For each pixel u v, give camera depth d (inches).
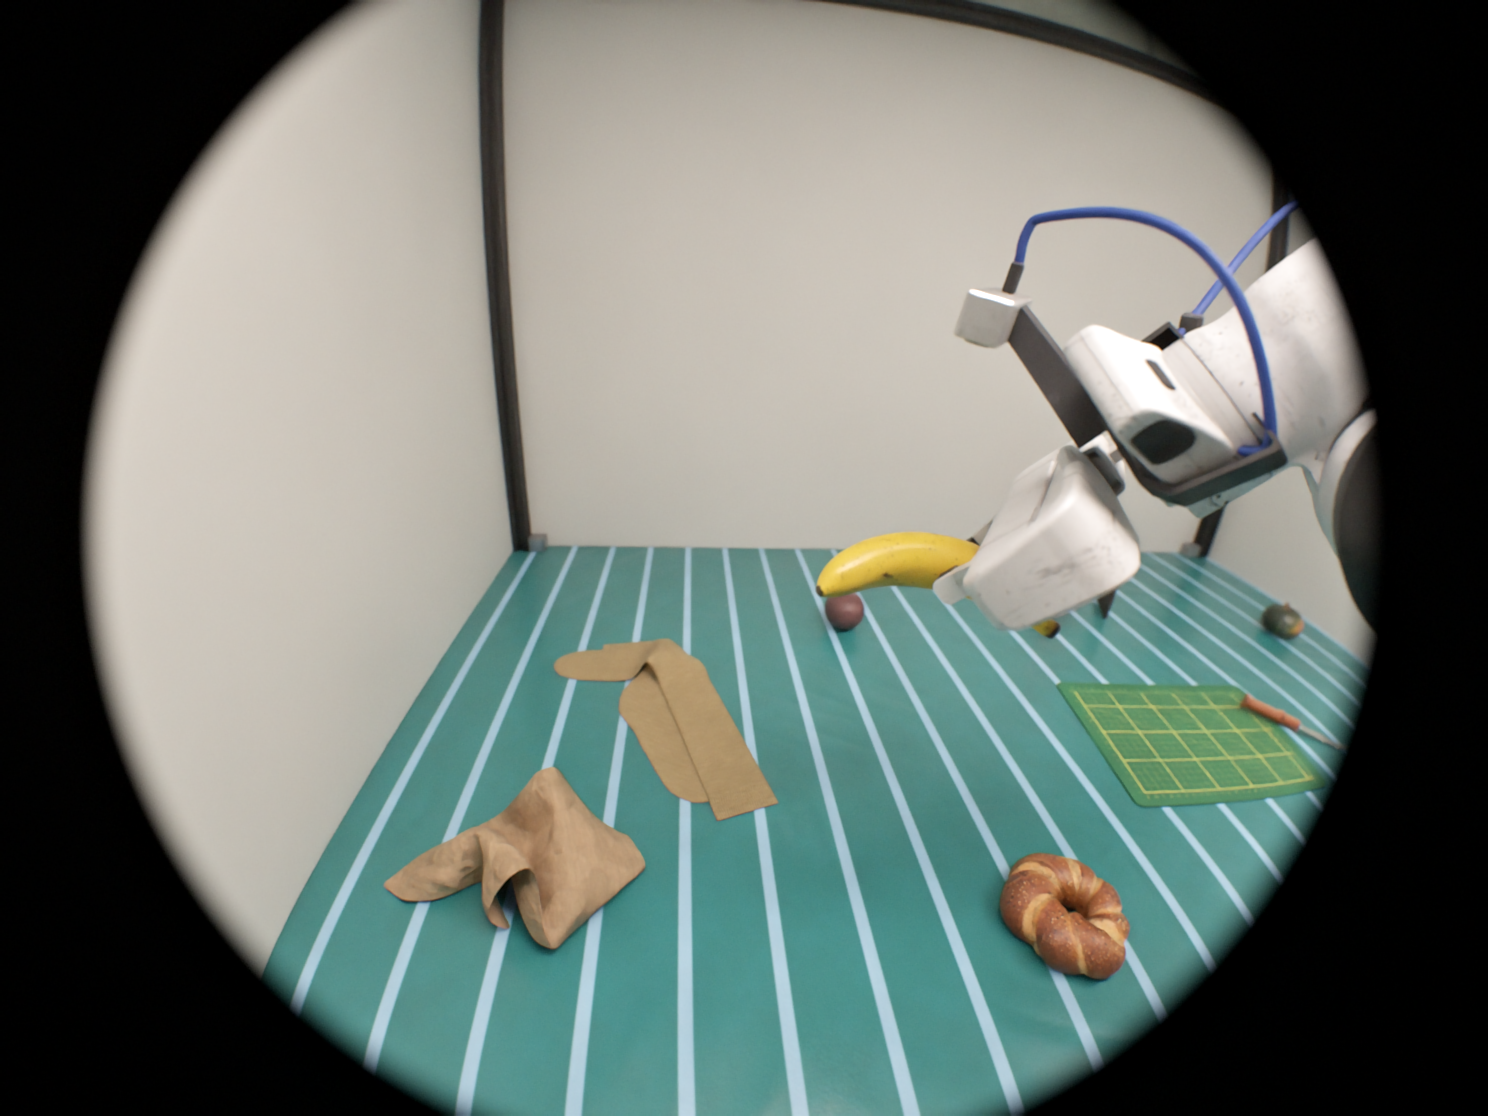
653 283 36.09
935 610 36.22
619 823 20.48
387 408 23.12
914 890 18.30
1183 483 9.95
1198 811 20.95
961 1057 13.24
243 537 14.85
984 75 32.15
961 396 40.35
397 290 23.31
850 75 31.93
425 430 26.87
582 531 42.45
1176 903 17.12
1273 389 8.92
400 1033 12.88
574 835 17.92
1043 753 24.48
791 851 19.71
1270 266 37.07
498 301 34.98
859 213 35.20
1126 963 15.32
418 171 24.08
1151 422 9.21
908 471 42.33
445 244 27.83
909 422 40.86
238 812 13.95
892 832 20.56
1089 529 9.97
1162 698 27.96
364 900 16.55
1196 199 35.49
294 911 15.66
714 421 39.88
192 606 12.85
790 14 30.36
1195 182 35.00
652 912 17.31
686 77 31.49
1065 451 12.50
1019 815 21.26
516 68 30.53
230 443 14.21
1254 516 41.30
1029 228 11.84
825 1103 12.28
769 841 20.08
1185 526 46.00
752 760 23.66
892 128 33.27
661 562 40.92
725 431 40.21
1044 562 10.31
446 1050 12.72
